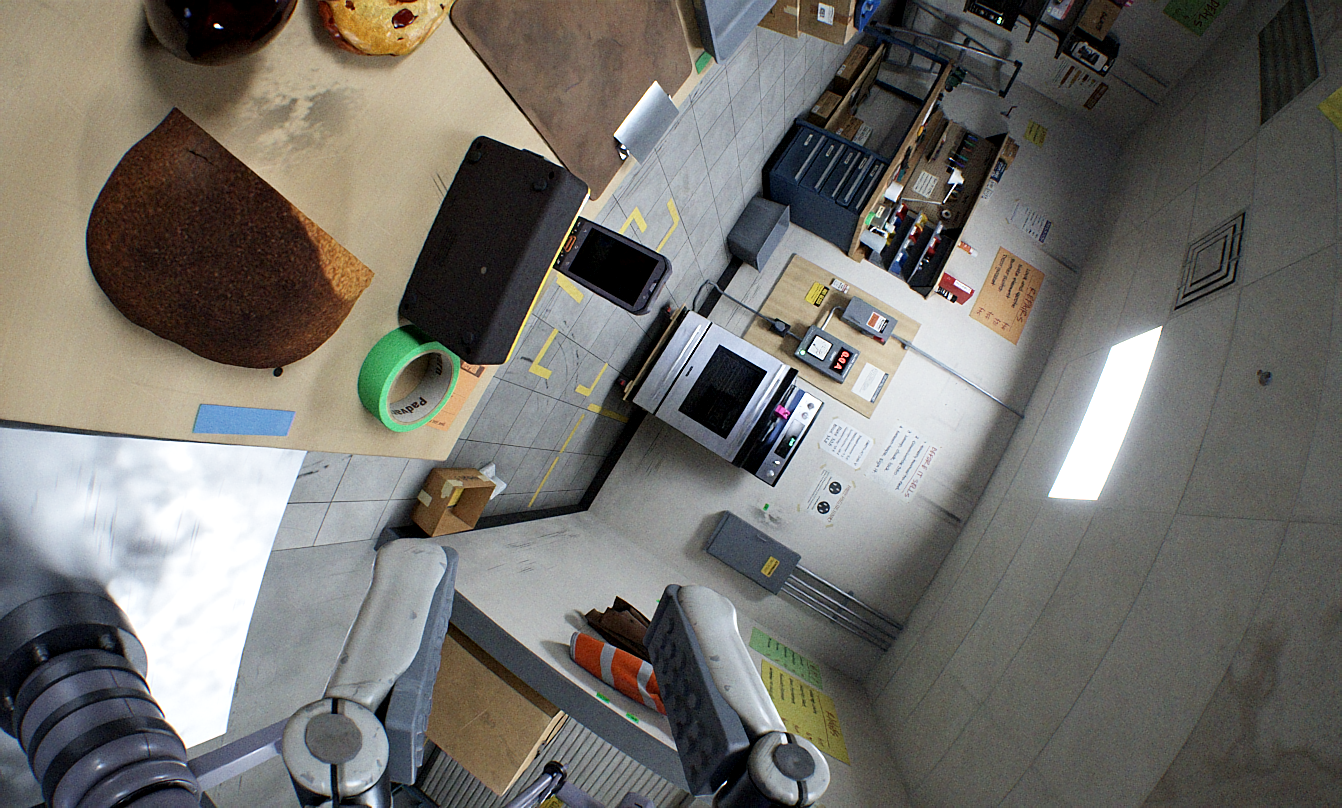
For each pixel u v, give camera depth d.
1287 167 1.309
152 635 0.375
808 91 3.537
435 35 0.272
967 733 2.057
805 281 4.183
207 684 0.482
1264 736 0.672
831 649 3.811
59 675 0.204
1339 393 0.864
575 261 0.506
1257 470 1.166
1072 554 2.142
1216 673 0.959
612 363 3.293
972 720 2.094
